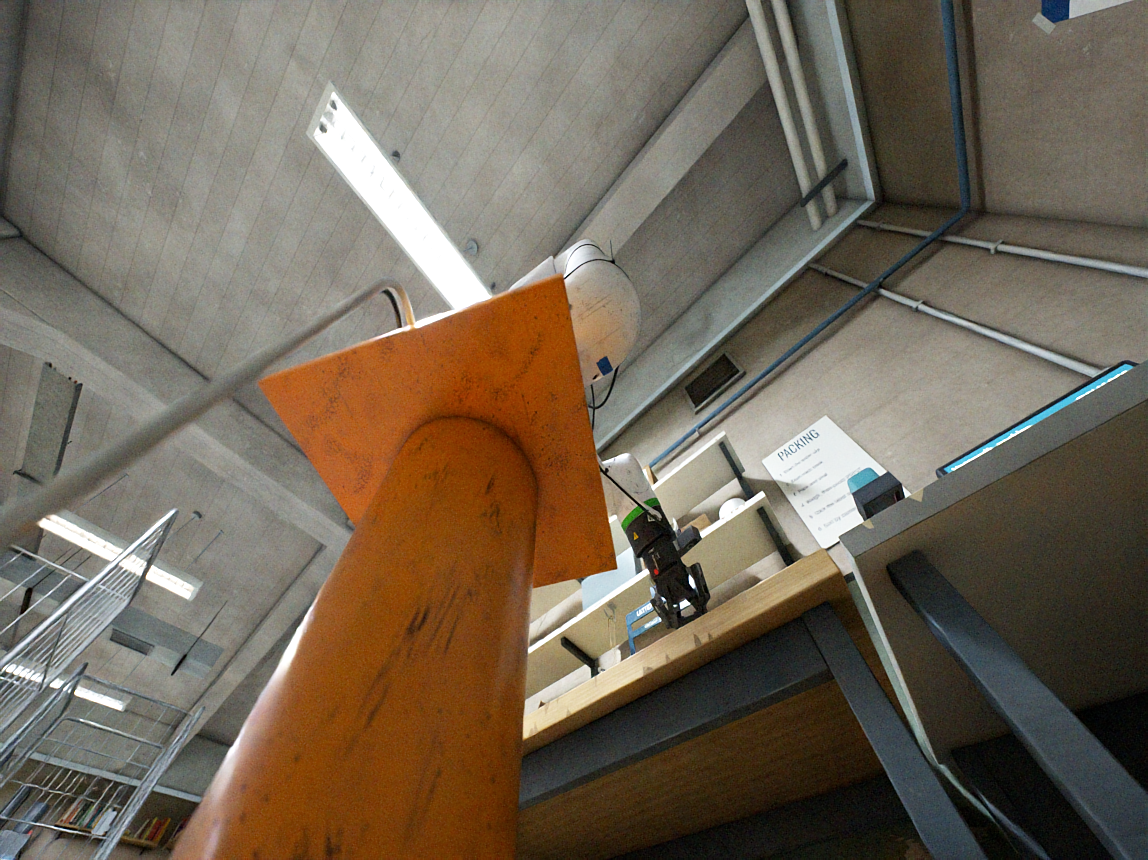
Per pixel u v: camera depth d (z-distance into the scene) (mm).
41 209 2332
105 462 93
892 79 1441
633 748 537
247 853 110
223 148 2195
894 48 1371
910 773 334
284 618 4024
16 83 2032
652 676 541
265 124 2143
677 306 2723
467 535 217
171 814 5551
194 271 2534
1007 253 1235
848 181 1961
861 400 1337
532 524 295
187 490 3505
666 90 2103
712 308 2469
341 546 3386
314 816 116
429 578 187
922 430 1137
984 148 1267
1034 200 1211
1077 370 937
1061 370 970
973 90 1207
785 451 1448
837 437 1320
